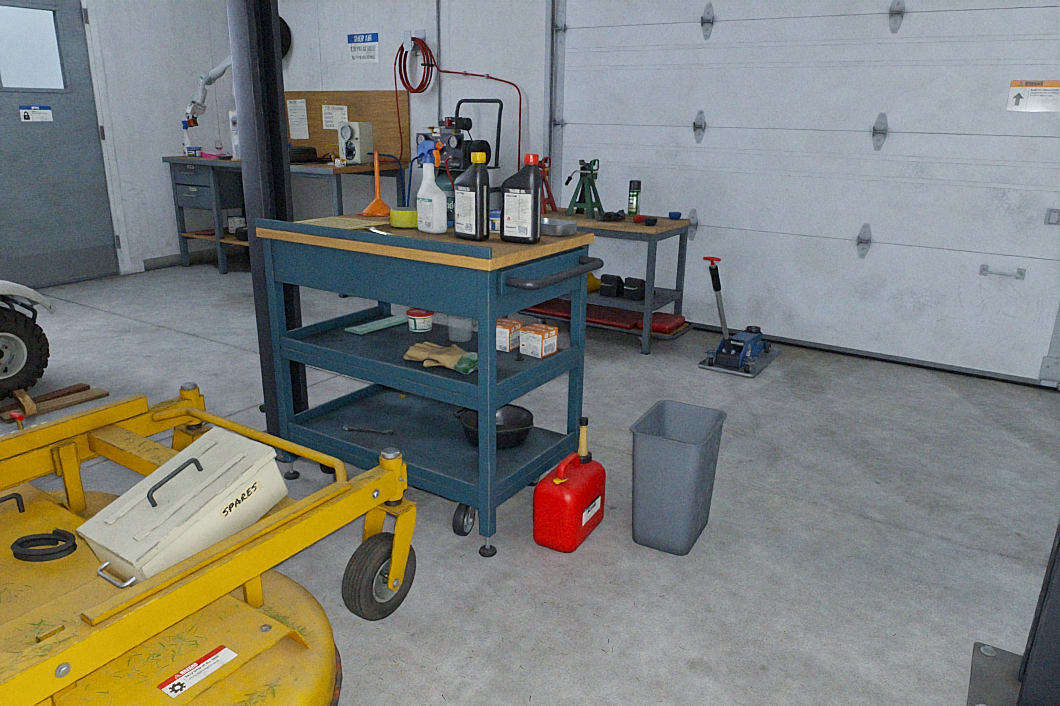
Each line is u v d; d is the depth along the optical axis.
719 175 4.075
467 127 4.623
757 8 3.759
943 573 2.055
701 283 4.284
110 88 5.282
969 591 1.976
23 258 5.004
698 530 2.184
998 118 3.326
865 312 3.839
